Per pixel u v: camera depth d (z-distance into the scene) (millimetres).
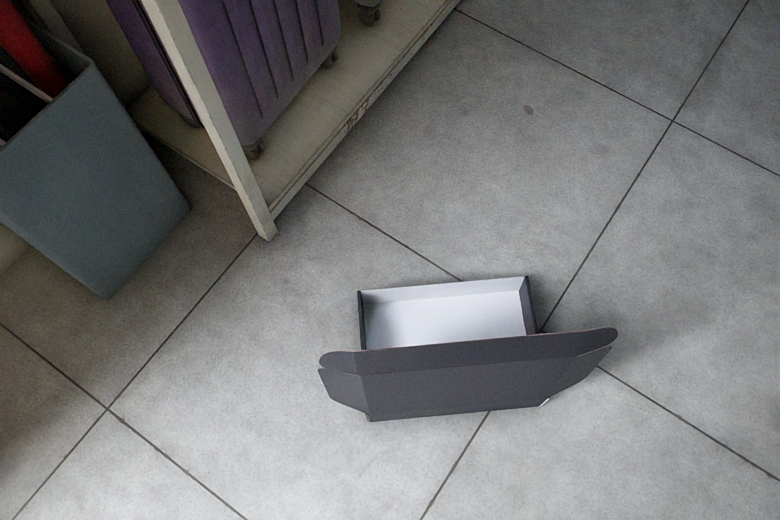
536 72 1488
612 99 1457
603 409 1191
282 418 1192
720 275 1290
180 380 1222
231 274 1304
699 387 1204
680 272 1293
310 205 1362
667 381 1210
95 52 1212
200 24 919
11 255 1308
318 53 1253
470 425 1183
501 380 988
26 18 971
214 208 1363
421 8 1436
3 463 1168
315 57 1250
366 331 1252
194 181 1388
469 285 1229
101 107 991
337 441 1175
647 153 1401
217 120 948
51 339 1257
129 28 1025
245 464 1162
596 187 1370
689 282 1285
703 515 1119
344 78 1365
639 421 1182
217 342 1250
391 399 1032
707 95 1458
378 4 1372
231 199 1370
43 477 1158
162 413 1199
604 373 1217
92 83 951
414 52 1443
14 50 915
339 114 1330
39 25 1069
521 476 1148
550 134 1423
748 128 1422
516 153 1405
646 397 1199
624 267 1299
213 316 1270
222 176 1277
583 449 1164
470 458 1161
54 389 1219
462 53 1512
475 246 1321
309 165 1304
